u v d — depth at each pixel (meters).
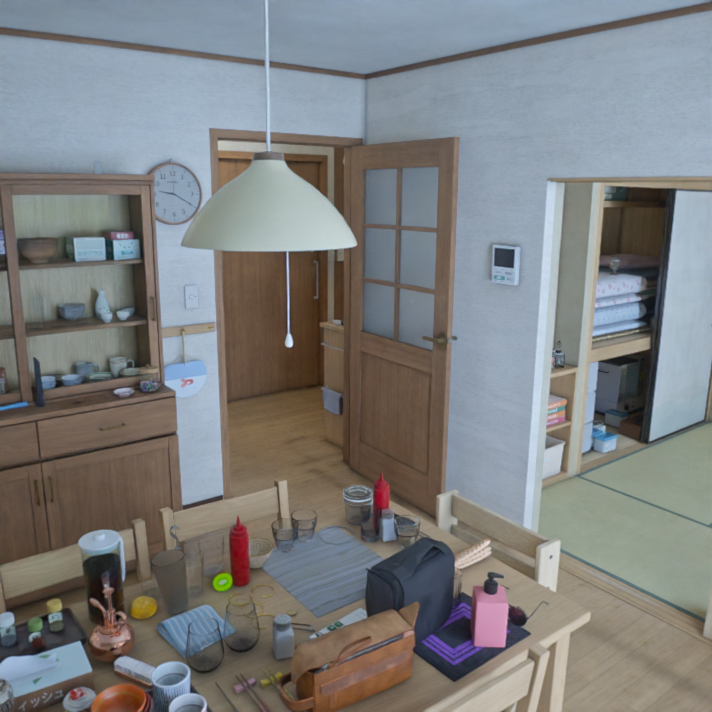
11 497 2.865
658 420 5.118
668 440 5.176
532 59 3.121
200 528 2.135
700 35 2.496
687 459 4.796
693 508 4.029
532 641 1.664
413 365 3.901
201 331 3.757
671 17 2.565
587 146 2.953
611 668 2.646
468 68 3.442
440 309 3.647
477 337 3.644
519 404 3.466
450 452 3.937
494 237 3.455
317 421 5.583
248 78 3.657
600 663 2.676
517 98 3.221
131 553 1.983
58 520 3.002
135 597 1.834
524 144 3.226
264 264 6.047
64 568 1.866
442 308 3.633
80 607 1.783
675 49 2.580
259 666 1.568
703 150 2.549
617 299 4.850
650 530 3.760
